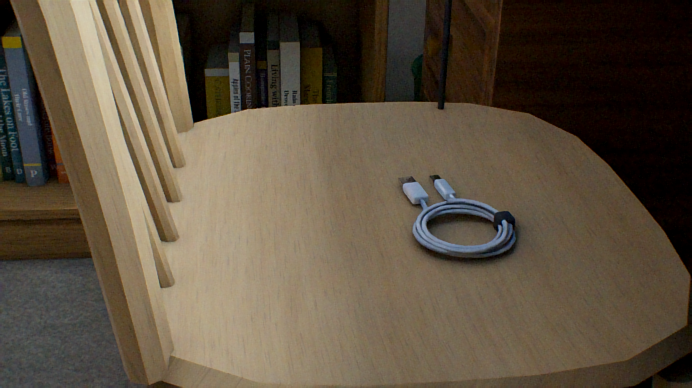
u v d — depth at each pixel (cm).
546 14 84.5
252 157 73.0
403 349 50.9
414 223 62.6
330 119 79.7
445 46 78.9
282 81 139.1
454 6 103.8
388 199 67.4
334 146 75.2
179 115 75.4
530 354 50.6
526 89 88.0
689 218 96.9
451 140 76.7
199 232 62.2
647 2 84.7
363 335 52.2
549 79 87.7
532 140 76.6
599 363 49.8
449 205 64.3
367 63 137.9
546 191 68.7
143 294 46.6
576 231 63.4
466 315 54.2
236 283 56.8
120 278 45.5
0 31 143.9
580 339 52.0
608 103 89.5
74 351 122.1
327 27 152.9
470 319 53.9
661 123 91.0
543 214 65.5
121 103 55.4
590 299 55.9
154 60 67.1
